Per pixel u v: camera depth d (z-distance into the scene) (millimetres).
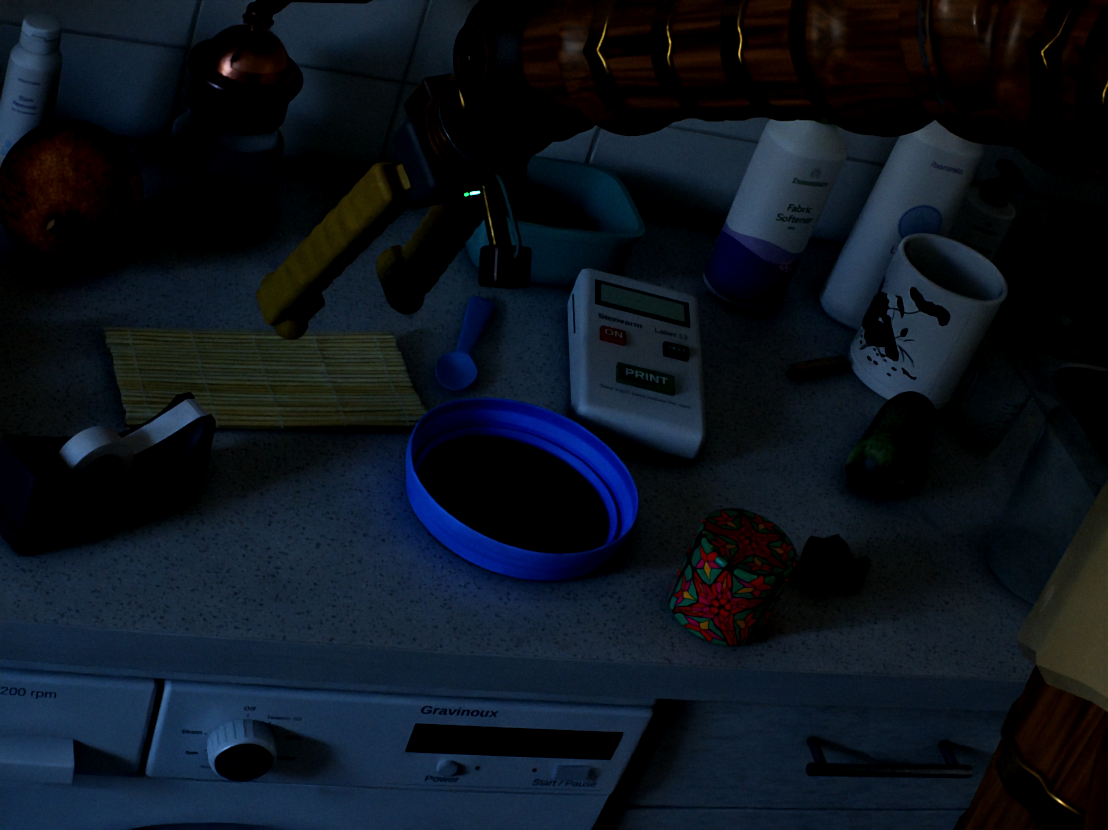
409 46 1653
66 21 1556
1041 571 1557
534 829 1463
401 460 1406
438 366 1504
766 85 802
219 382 1398
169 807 1349
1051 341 1875
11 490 1182
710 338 1685
